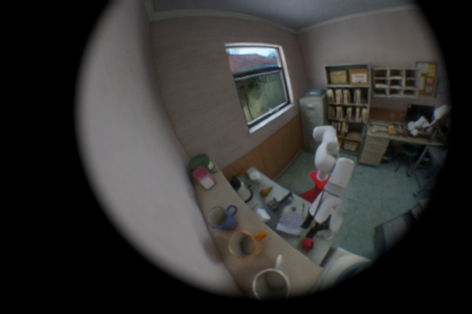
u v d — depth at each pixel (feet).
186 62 2.191
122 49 0.360
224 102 3.168
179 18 1.658
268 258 0.334
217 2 1.888
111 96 0.263
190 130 2.469
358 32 3.057
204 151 2.765
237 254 0.323
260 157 4.385
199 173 1.284
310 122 5.939
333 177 0.813
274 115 4.902
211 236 0.549
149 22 1.070
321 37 4.841
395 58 2.064
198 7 1.766
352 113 5.121
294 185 4.738
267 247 0.450
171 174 0.883
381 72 2.978
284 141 5.517
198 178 1.197
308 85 7.152
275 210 1.708
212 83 2.833
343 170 0.774
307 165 5.849
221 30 2.696
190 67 2.300
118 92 0.353
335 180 0.765
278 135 5.097
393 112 2.921
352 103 4.261
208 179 1.326
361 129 4.903
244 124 3.748
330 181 0.811
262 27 3.865
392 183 1.803
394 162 2.541
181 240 0.241
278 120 5.035
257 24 3.657
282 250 0.398
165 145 1.180
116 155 0.208
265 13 3.228
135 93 0.668
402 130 2.161
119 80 0.368
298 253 0.335
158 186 0.496
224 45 2.890
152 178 0.482
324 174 2.391
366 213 1.598
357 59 3.841
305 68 6.750
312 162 5.933
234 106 3.424
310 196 3.725
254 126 4.329
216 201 1.085
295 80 5.873
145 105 0.904
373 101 3.881
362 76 3.383
